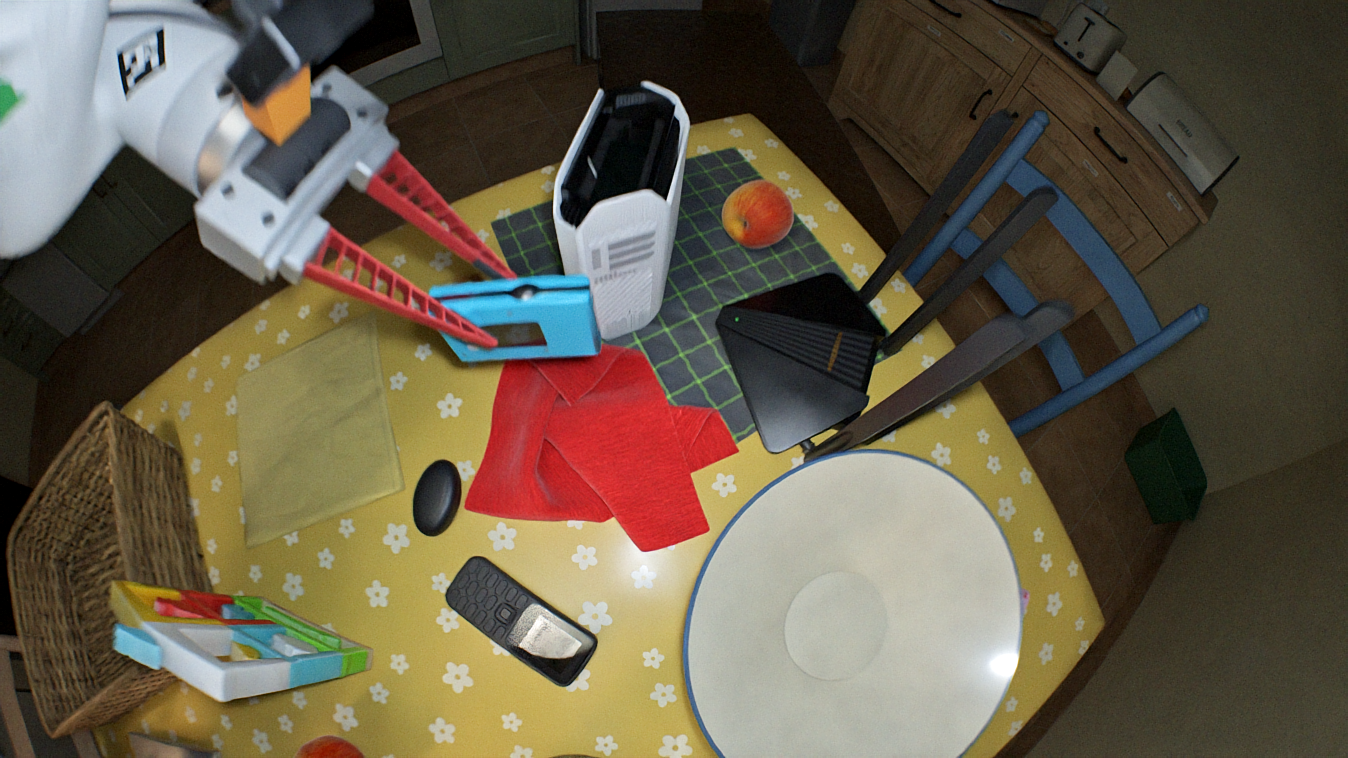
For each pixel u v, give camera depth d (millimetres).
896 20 1243
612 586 352
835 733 279
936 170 1491
